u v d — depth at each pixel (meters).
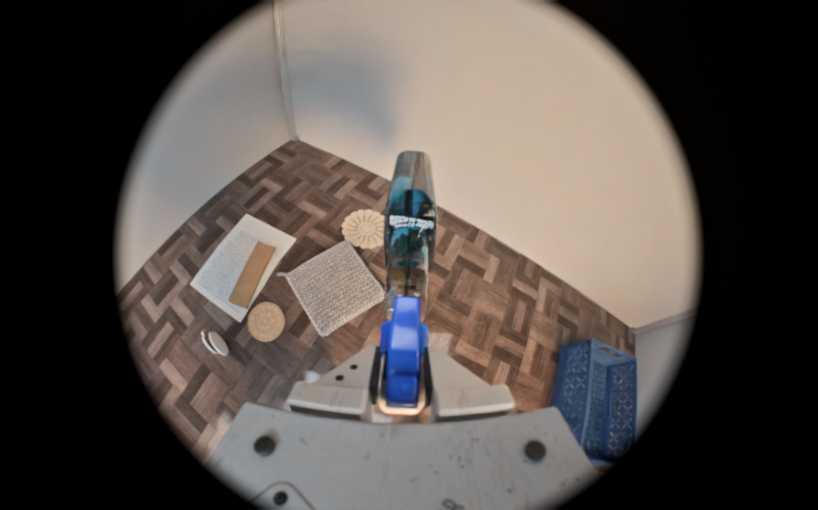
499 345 0.562
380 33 0.398
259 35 0.414
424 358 0.103
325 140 0.771
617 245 0.508
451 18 0.321
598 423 0.465
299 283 0.531
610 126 0.329
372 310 0.549
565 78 0.315
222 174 0.606
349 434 0.052
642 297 0.563
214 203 0.600
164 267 0.459
